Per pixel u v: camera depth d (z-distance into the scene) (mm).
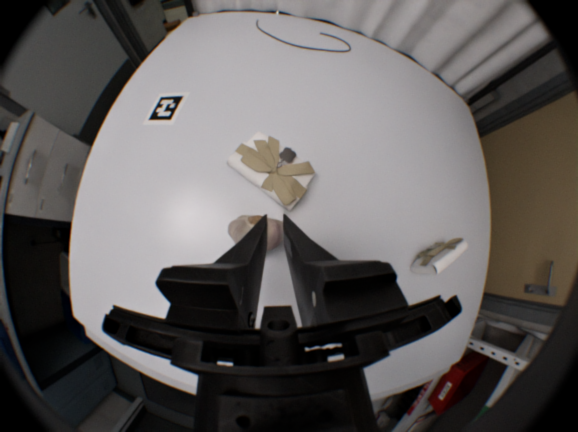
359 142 274
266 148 220
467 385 295
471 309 280
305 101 271
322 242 249
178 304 54
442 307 58
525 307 221
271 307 57
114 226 213
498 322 328
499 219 508
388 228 264
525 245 320
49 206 353
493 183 557
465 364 303
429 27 207
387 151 279
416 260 257
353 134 274
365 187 266
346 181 263
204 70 258
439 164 297
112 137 224
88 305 183
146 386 771
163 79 247
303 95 272
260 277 100
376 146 277
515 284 333
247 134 253
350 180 264
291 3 269
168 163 235
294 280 97
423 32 235
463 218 294
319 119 269
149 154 232
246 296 69
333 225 254
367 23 288
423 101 318
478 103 516
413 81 325
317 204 254
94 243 202
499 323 321
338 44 306
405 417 329
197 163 240
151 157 232
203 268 50
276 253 241
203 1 235
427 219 277
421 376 245
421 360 249
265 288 234
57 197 404
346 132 273
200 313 53
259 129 256
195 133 244
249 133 254
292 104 267
